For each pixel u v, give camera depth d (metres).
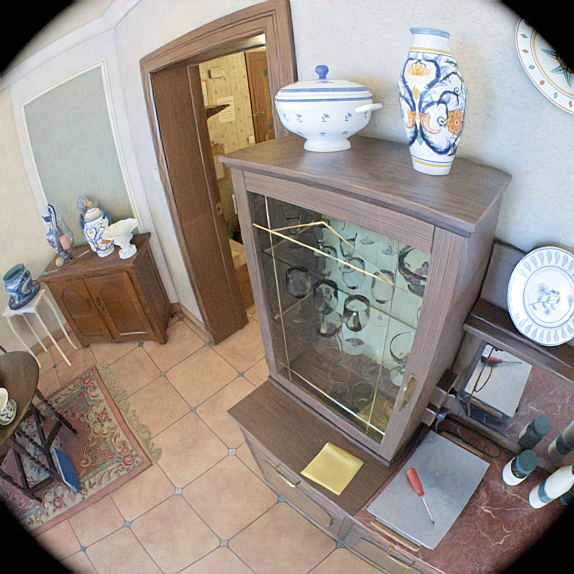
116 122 1.874
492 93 0.468
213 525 1.440
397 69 0.596
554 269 0.516
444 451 0.838
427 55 0.372
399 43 0.547
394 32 0.535
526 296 0.584
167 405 2.152
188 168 1.820
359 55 0.638
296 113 0.566
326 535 1.363
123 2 1.079
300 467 0.915
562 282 0.508
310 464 0.916
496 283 0.663
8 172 1.804
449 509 0.676
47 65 1.430
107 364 2.482
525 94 0.410
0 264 2.037
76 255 2.308
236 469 1.748
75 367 2.460
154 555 1.235
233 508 1.535
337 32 0.632
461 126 0.433
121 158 2.042
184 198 1.891
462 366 0.848
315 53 0.718
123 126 1.904
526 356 0.557
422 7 0.442
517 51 0.351
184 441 1.914
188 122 1.676
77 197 2.186
